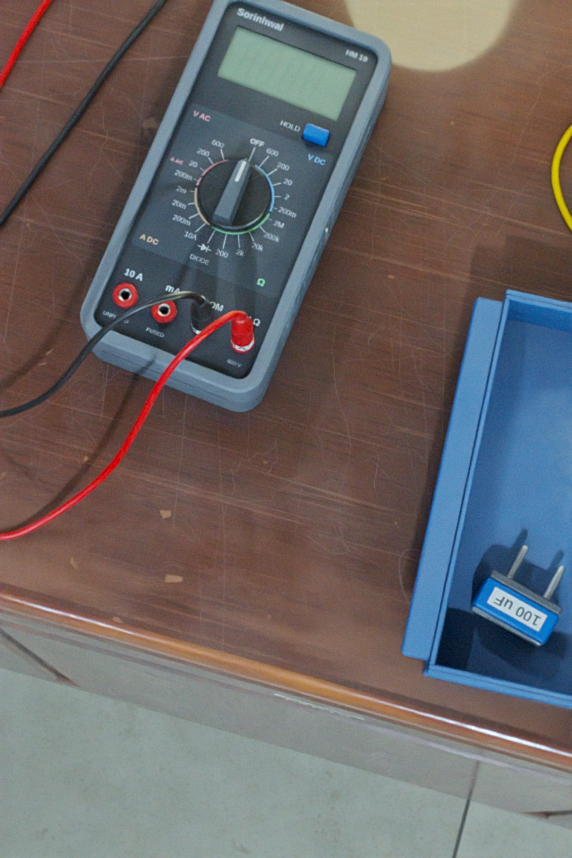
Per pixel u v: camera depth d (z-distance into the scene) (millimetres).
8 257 909
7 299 904
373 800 1734
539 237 913
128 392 896
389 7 936
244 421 894
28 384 896
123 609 875
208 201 871
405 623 876
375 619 876
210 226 873
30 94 925
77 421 893
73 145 920
